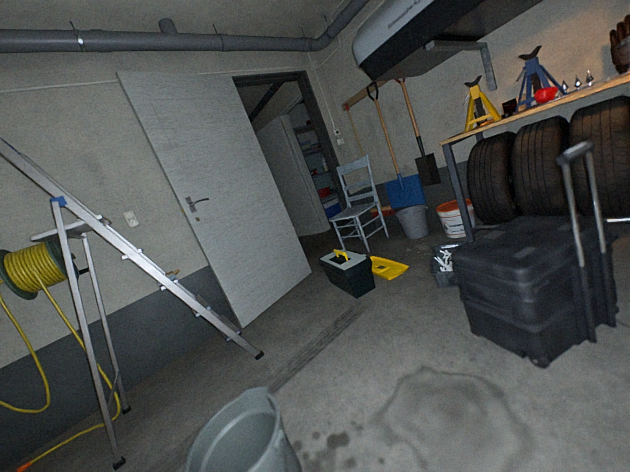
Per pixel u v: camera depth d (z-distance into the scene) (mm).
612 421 619
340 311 1628
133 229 1747
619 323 848
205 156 1882
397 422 830
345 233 3511
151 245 1803
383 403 913
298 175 3932
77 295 1042
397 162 2573
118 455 1082
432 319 1232
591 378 728
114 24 1612
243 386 1292
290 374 1246
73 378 1530
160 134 1675
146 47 1682
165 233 1857
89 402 1565
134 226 1716
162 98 1711
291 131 3873
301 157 3954
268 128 3952
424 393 889
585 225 808
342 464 772
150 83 1671
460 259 930
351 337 1339
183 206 1720
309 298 1985
